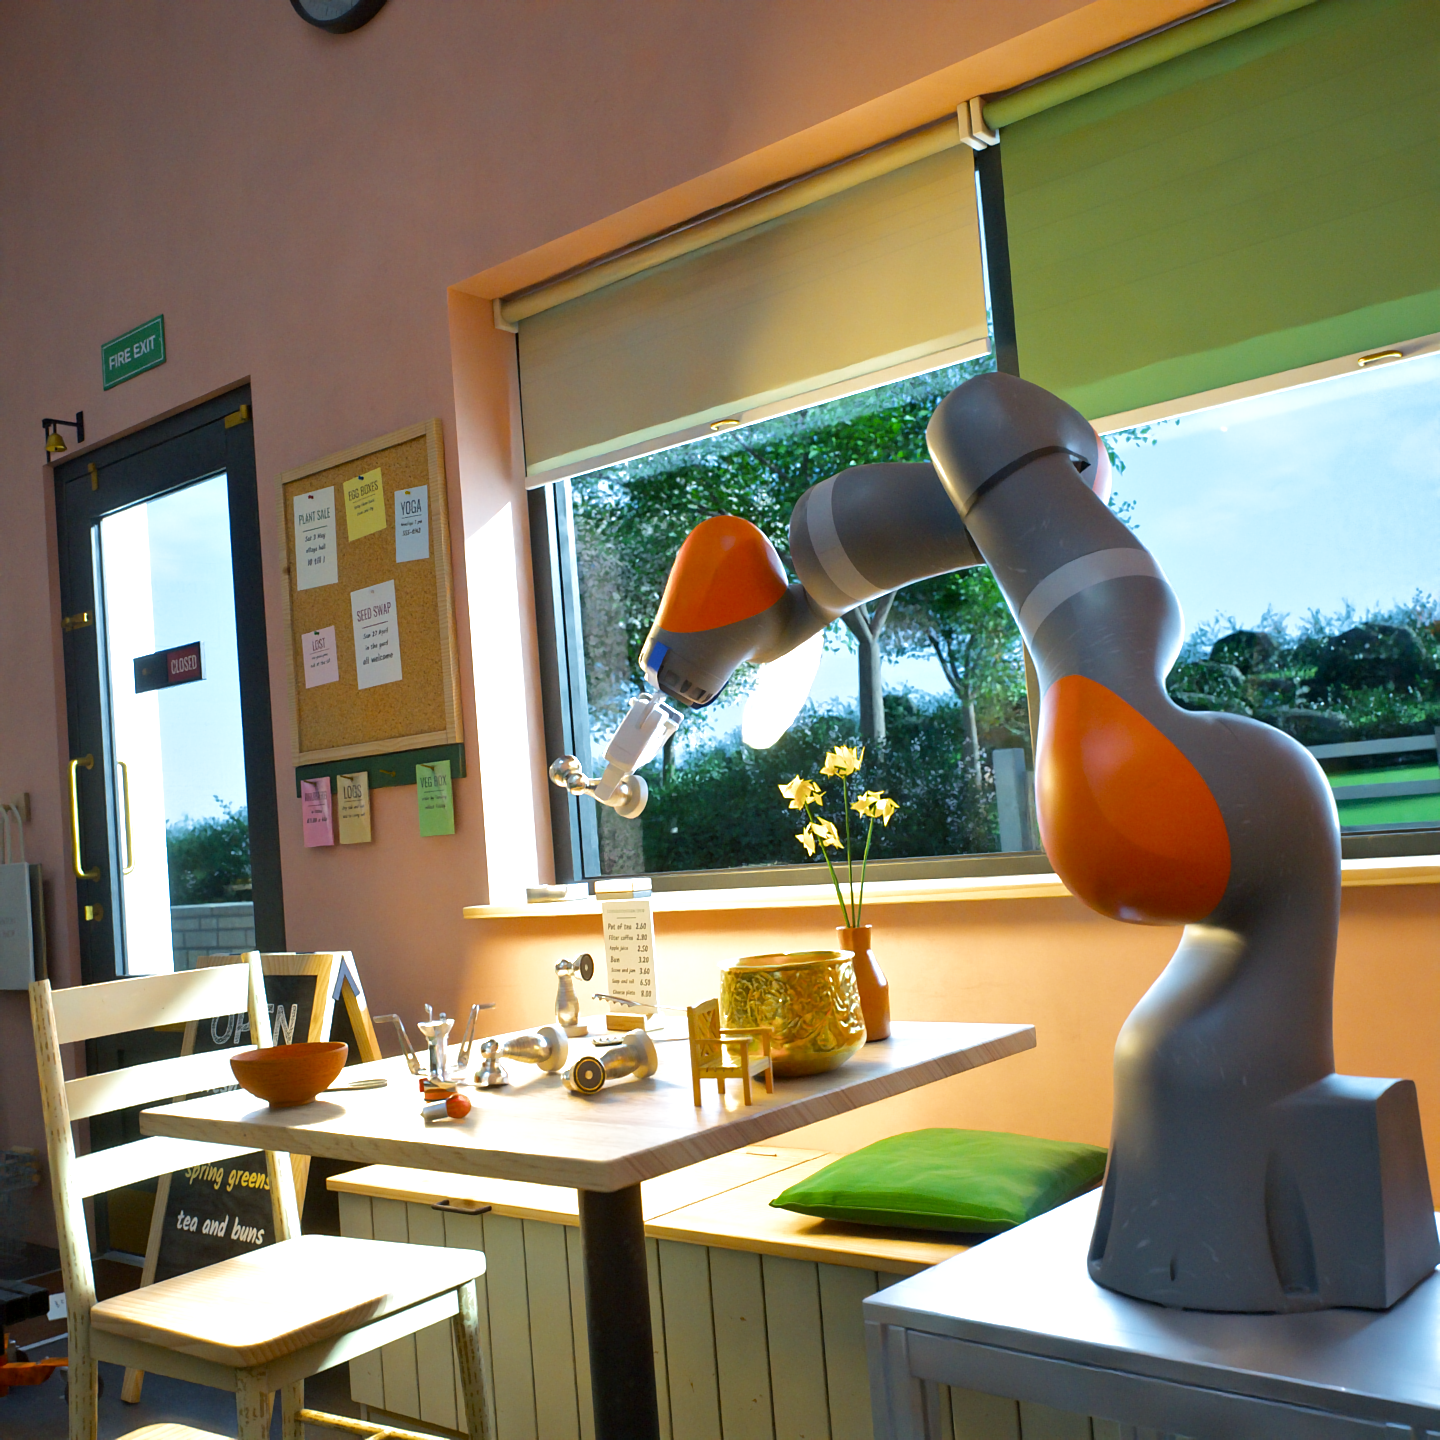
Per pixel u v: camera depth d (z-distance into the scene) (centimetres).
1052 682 129.0
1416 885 191.6
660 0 271.7
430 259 312.3
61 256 409.3
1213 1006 118.1
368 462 323.0
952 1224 190.4
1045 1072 224.5
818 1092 140.4
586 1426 223.9
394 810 320.7
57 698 413.5
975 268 249.3
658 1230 211.7
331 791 331.6
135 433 391.5
